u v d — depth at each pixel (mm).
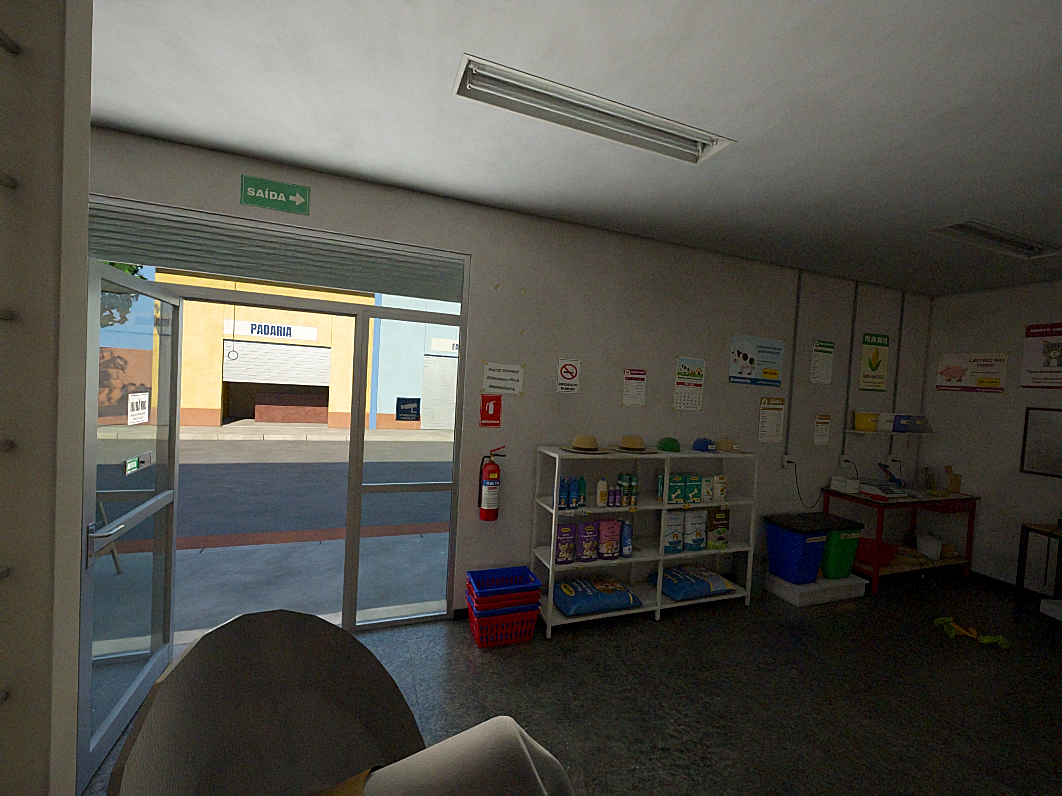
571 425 3476
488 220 3157
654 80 1779
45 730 183
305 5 1512
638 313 3641
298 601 3351
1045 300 4163
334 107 2084
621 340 3597
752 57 1629
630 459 3687
